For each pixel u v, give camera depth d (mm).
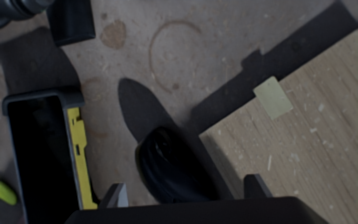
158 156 364
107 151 455
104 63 435
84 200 450
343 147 284
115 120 439
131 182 440
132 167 435
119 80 425
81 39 446
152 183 368
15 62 541
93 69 447
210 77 355
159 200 378
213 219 139
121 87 425
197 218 141
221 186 367
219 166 352
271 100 311
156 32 383
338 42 274
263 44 319
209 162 371
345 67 274
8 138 585
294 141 305
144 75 402
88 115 466
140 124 417
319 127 292
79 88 467
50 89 441
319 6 288
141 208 152
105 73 437
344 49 273
